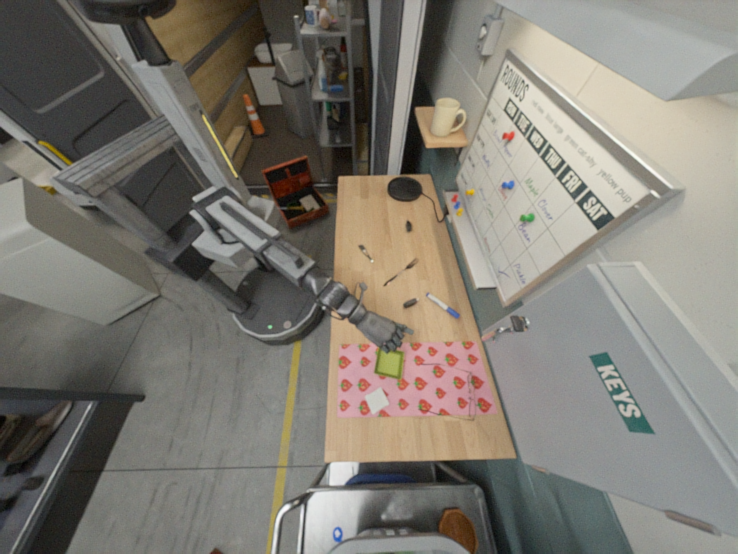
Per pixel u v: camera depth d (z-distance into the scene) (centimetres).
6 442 109.3
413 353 73.7
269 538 111.1
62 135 124.0
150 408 141.6
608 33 26.2
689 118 27.5
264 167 277.4
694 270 27.4
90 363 156.7
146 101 173.6
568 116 41.6
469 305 82.6
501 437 61.7
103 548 110.2
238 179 98.9
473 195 76.8
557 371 38.0
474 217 76.5
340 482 110.7
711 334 26.2
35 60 114.7
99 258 143.0
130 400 135.5
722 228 25.2
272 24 404.5
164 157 188.1
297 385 147.3
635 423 27.2
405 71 92.4
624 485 28.6
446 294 85.2
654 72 22.0
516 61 54.1
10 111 105.7
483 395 67.0
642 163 30.6
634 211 31.6
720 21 25.0
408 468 113.1
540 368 41.7
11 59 106.8
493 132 64.6
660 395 24.9
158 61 63.0
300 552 61.1
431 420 64.0
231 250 92.2
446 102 79.8
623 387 28.4
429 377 69.8
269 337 140.5
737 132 24.1
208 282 113.2
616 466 29.5
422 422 63.8
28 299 127.7
